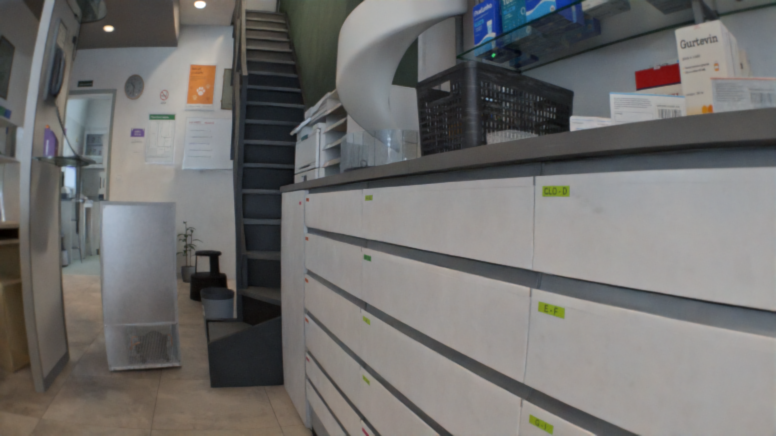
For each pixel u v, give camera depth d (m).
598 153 0.464
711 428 0.294
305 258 1.708
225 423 1.730
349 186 1.285
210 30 5.279
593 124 0.586
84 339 2.415
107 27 4.013
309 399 1.688
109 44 4.539
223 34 5.361
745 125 0.271
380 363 1.026
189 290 4.556
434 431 0.789
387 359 0.989
